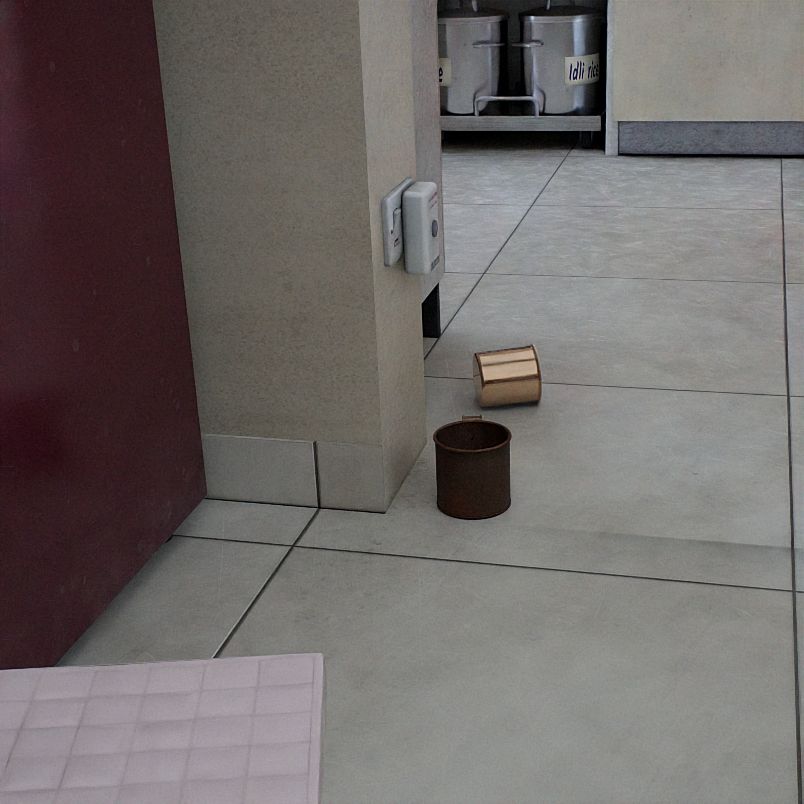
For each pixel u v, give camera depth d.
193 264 1.622
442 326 2.375
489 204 3.241
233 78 1.517
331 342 1.614
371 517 1.674
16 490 1.225
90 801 0.825
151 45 1.443
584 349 2.227
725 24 3.487
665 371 2.113
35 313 1.240
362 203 1.534
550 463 1.803
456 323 2.388
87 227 1.327
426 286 2.204
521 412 1.979
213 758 0.860
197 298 1.639
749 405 1.965
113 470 1.414
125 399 1.432
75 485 1.334
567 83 3.746
